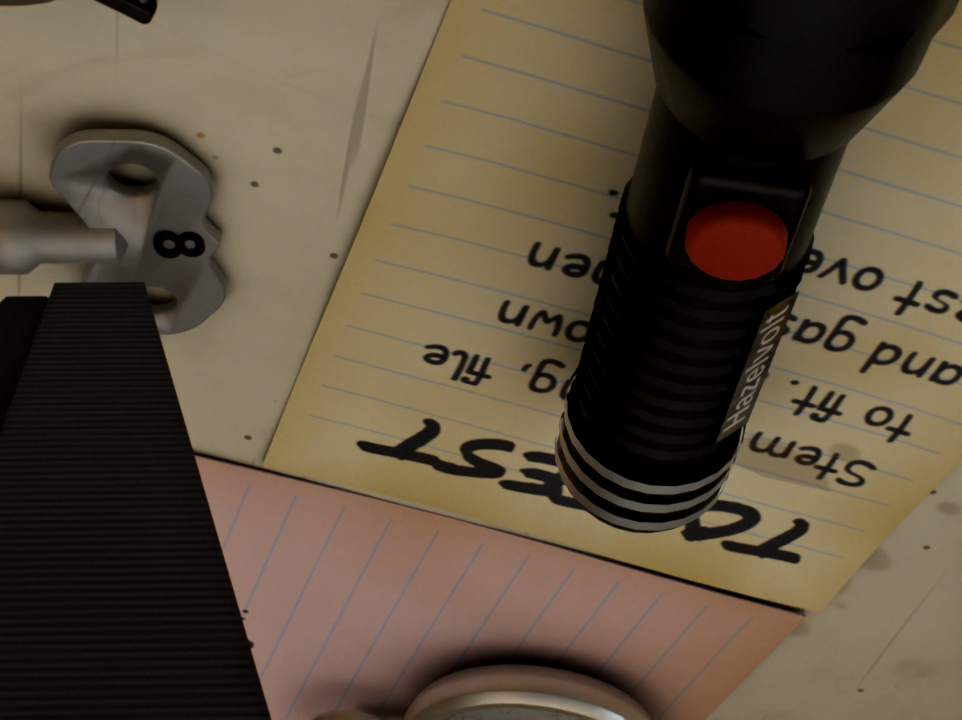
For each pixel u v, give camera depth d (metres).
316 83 0.255
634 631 0.356
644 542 0.332
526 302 0.286
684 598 0.345
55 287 0.070
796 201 0.220
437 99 0.254
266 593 0.361
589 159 0.261
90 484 0.058
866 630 0.349
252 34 0.250
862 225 0.265
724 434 0.264
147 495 0.057
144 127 0.266
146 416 0.062
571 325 0.289
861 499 0.316
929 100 0.245
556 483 0.322
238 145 0.266
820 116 0.206
